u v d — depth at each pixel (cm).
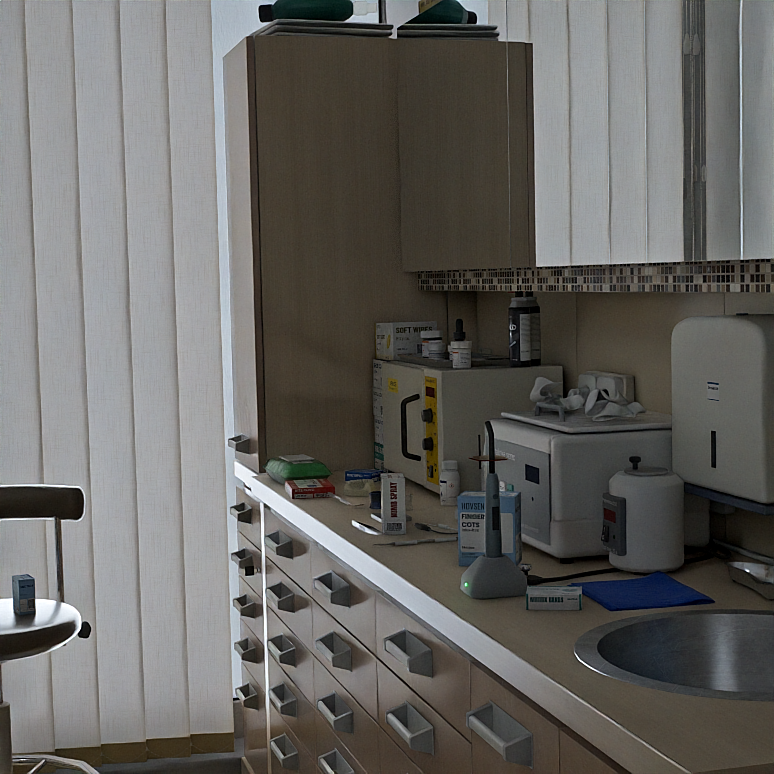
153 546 371.2
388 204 342.9
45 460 362.9
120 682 370.6
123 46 361.4
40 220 358.6
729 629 191.1
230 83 352.7
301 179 336.8
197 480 373.0
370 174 341.2
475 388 290.9
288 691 315.1
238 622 393.1
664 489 215.0
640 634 187.7
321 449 342.3
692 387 219.8
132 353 367.0
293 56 334.4
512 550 224.7
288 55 334.0
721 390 211.3
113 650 369.9
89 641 366.9
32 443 360.0
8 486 331.3
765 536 225.4
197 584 375.0
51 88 356.5
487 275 297.2
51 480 363.4
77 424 362.7
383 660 238.8
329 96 337.3
